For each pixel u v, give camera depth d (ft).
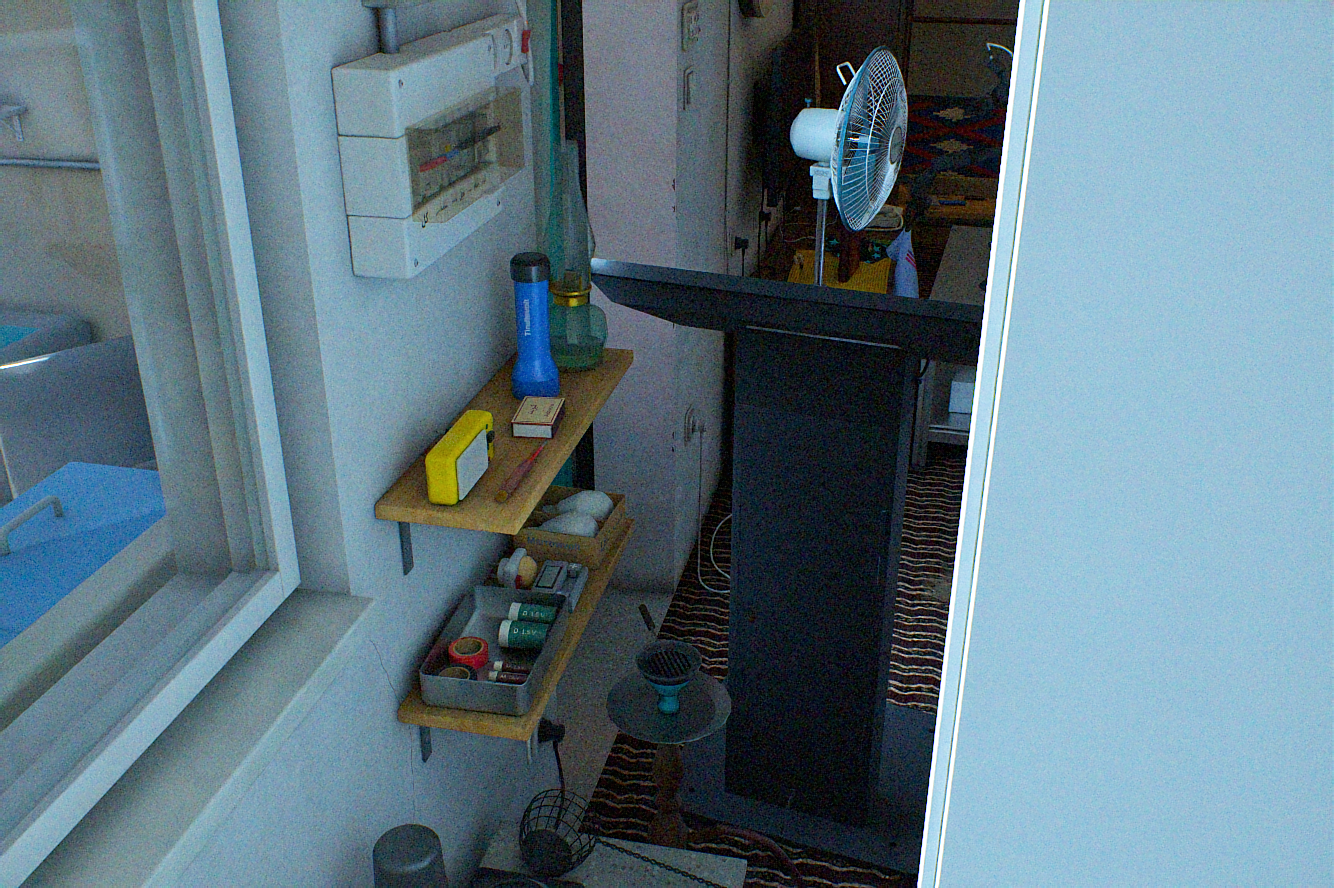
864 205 9.729
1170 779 1.344
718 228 10.697
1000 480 1.252
